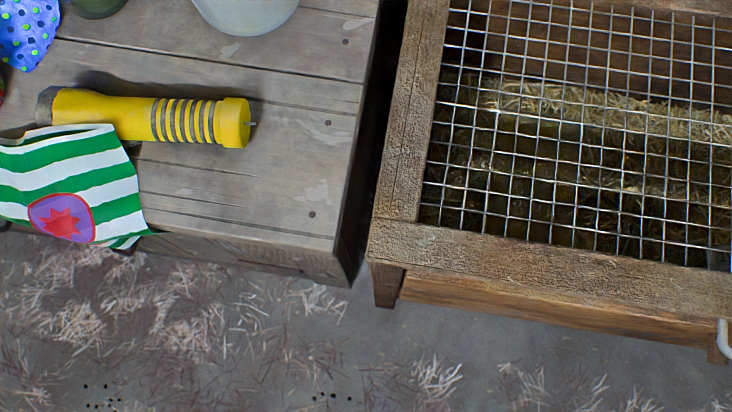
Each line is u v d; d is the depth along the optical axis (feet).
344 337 4.582
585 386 4.489
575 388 4.486
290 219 1.937
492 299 2.565
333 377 4.505
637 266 2.151
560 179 3.711
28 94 2.051
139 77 2.068
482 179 3.776
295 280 4.685
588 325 2.951
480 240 2.175
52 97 1.858
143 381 4.497
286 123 2.024
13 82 2.063
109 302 4.650
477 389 4.483
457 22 3.628
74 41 2.124
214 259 4.210
